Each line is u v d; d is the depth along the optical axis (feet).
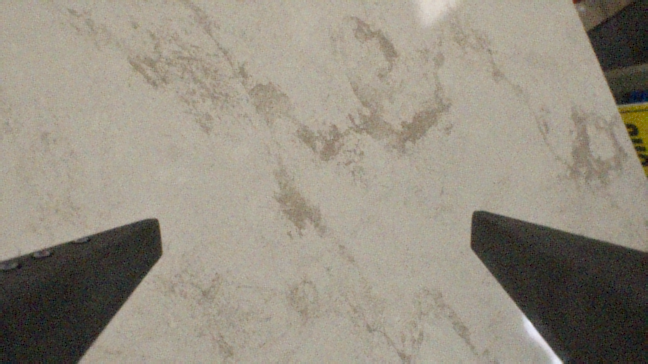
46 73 1.032
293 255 1.227
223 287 1.181
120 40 1.070
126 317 1.120
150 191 1.114
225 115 1.149
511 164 1.398
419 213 1.323
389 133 1.278
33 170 1.040
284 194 1.207
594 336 0.240
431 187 1.327
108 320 0.325
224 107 1.147
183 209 1.138
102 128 1.073
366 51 1.240
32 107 1.030
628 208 1.542
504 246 0.356
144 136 1.100
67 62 1.042
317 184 1.230
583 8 4.248
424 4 1.277
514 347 1.454
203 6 1.115
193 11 1.110
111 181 1.087
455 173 1.346
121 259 0.347
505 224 0.369
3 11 1.000
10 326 0.224
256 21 1.153
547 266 0.289
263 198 1.192
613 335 0.224
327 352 1.276
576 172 1.469
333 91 1.223
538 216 1.441
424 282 1.345
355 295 1.286
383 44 1.252
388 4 1.248
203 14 1.116
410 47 1.275
